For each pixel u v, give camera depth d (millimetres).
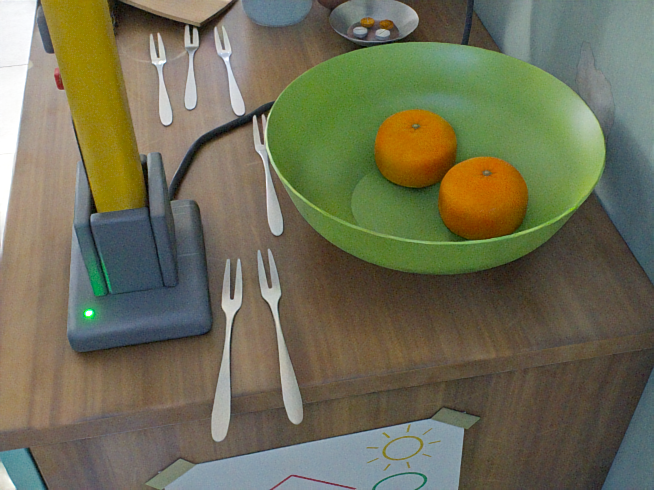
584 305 546
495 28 795
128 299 523
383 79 652
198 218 584
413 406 548
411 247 489
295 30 810
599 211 614
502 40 782
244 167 655
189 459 542
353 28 806
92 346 512
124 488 551
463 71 648
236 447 543
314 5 847
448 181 566
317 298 553
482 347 521
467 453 603
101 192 485
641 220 571
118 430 497
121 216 486
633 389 585
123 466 534
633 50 551
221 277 567
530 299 550
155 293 527
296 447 554
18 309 547
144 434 514
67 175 649
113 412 488
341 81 638
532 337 527
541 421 592
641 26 537
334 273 569
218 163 659
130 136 470
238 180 643
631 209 582
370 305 548
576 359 536
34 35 807
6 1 2501
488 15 809
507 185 553
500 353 518
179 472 548
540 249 585
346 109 647
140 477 546
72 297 526
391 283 562
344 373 507
